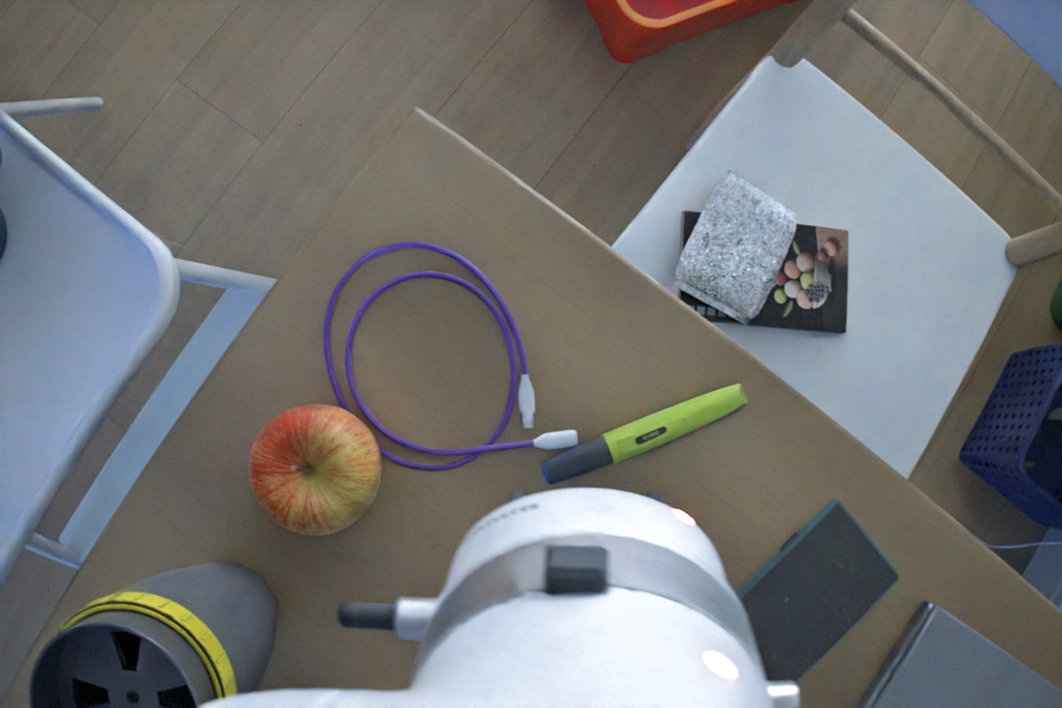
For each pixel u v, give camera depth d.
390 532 0.507
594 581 0.152
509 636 0.146
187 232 1.227
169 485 0.497
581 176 1.280
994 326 1.329
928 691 0.507
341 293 0.511
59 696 0.323
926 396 0.840
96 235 0.488
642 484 0.521
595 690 0.127
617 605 0.150
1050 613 0.542
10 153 0.485
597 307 0.523
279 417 0.452
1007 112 1.351
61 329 0.484
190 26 1.240
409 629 0.206
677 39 1.238
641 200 1.286
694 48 1.305
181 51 1.237
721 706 0.127
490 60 1.276
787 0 1.270
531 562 0.168
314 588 0.502
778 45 0.824
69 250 0.486
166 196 1.227
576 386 0.520
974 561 0.538
